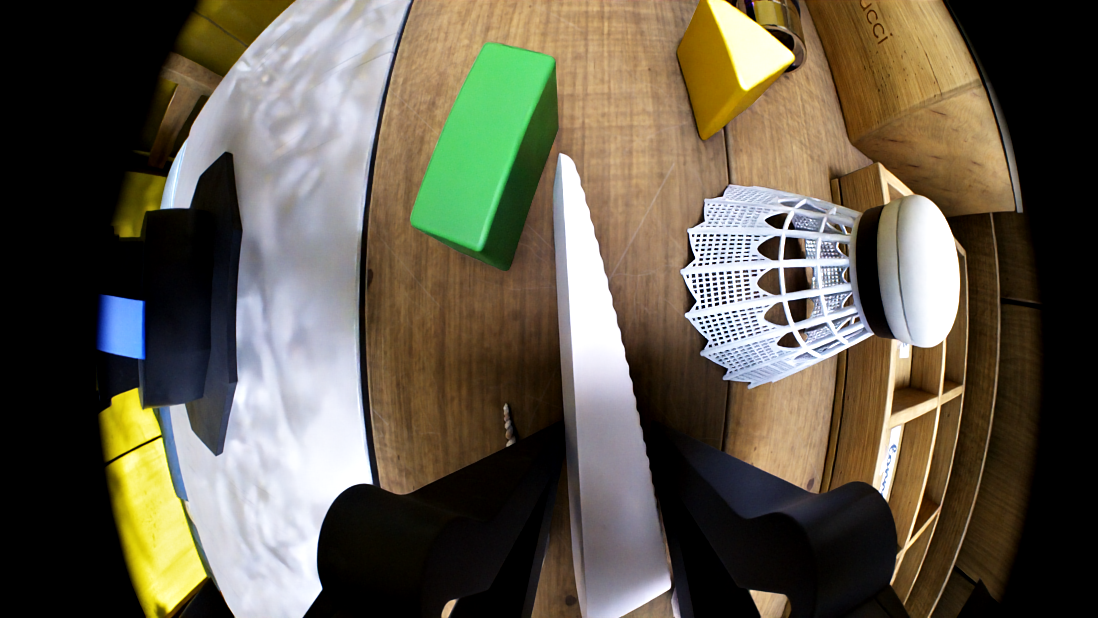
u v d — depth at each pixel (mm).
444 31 85
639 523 74
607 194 95
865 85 64
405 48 85
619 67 89
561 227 73
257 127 91
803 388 103
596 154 93
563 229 69
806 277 98
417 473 104
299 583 126
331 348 110
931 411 79
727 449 106
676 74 89
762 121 91
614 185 94
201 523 127
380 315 97
